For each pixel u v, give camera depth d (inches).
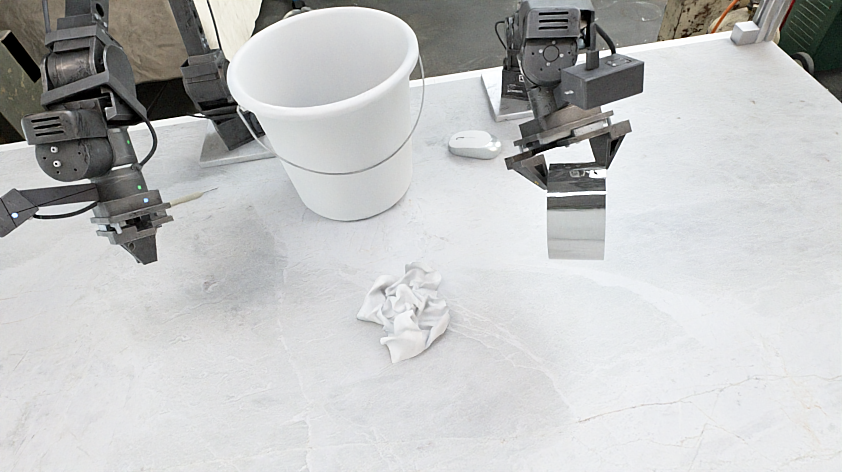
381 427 26.72
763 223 32.61
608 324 29.18
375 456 25.80
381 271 33.27
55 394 29.92
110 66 22.59
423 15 112.60
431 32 107.52
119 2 67.87
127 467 26.73
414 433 26.34
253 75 32.75
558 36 20.64
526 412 26.45
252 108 28.00
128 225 24.47
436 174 38.62
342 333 30.58
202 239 36.76
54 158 21.11
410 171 36.84
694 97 41.33
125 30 70.56
